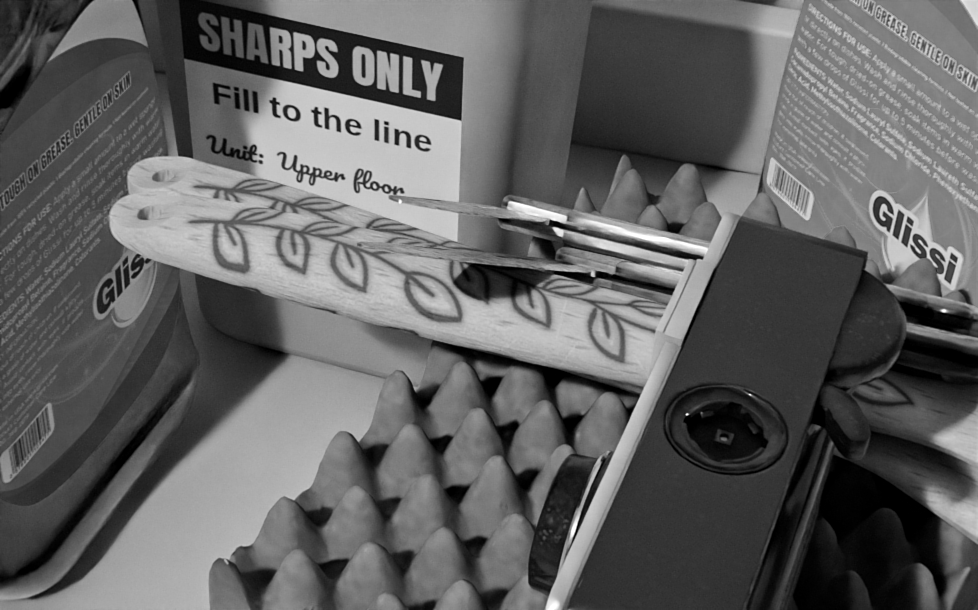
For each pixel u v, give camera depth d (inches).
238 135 19.59
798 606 15.00
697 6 24.03
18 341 16.85
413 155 18.98
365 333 21.03
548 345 14.96
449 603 14.24
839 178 20.49
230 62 18.95
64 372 17.93
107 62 16.95
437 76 18.19
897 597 14.63
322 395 21.37
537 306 15.09
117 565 19.22
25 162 16.06
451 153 18.80
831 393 12.12
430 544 14.70
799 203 21.33
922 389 14.93
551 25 19.07
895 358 12.56
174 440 20.69
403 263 15.29
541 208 16.89
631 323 15.06
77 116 16.69
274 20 18.39
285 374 21.62
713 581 10.71
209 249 15.39
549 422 15.77
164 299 19.66
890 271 20.19
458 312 15.04
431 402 16.34
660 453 11.47
